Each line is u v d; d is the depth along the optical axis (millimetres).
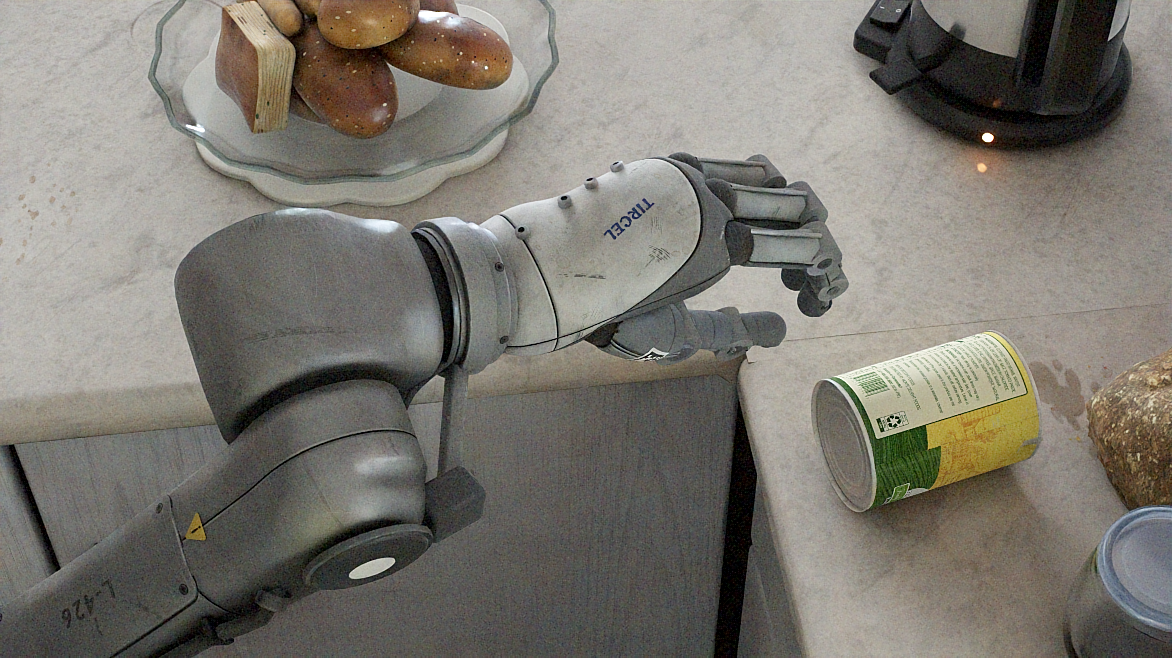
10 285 1118
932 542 986
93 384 1064
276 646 1297
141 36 1280
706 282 750
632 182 760
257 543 672
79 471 1126
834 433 995
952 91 1192
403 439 676
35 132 1213
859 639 945
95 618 717
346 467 658
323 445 660
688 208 750
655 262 740
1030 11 1113
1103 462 1005
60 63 1260
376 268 705
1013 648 941
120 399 1060
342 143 1193
